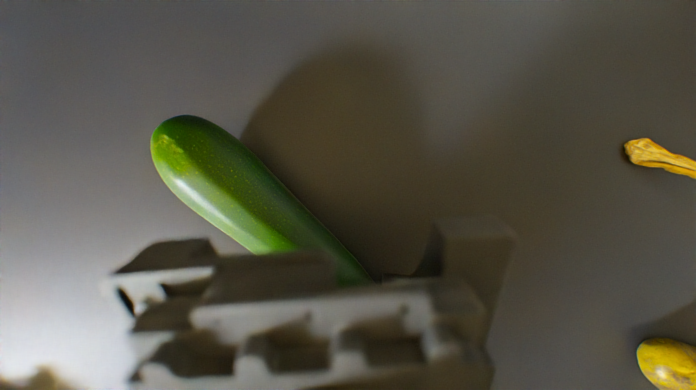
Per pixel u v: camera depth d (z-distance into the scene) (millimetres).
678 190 184
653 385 189
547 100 181
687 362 161
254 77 179
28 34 177
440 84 180
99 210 181
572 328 187
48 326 184
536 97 181
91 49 178
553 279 185
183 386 51
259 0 177
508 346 187
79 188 181
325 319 50
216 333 52
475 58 180
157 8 177
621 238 185
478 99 181
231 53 178
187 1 177
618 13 179
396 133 181
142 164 181
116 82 178
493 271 70
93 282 183
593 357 188
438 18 178
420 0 178
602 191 183
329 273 56
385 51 179
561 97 181
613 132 182
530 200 183
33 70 178
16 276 183
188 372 52
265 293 51
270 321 50
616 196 184
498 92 180
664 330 187
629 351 188
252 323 51
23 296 183
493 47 179
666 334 187
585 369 188
